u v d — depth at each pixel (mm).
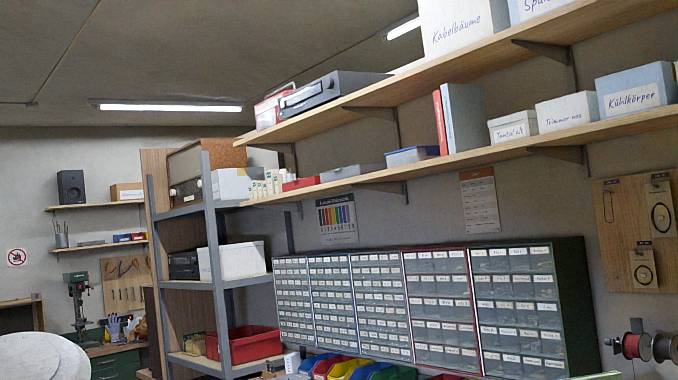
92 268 5341
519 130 1551
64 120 5120
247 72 4318
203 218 3565
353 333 2364
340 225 2641
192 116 5589
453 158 1699
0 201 4983
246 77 4450
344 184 2129
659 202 1471
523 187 1851
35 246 5097
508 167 1892
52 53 3419
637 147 1554
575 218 1713
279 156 2984
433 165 1766
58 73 3803
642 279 1519
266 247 3205
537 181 1809
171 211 3117
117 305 5406
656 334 1423
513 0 1536
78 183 5164
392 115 2295
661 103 1258
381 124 2379
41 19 2917
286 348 3100
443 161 1731
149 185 3367
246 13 3173
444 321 1956
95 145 5477
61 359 914
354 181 2079
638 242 1544
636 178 1539
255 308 3353
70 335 5157
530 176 1828
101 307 5346
